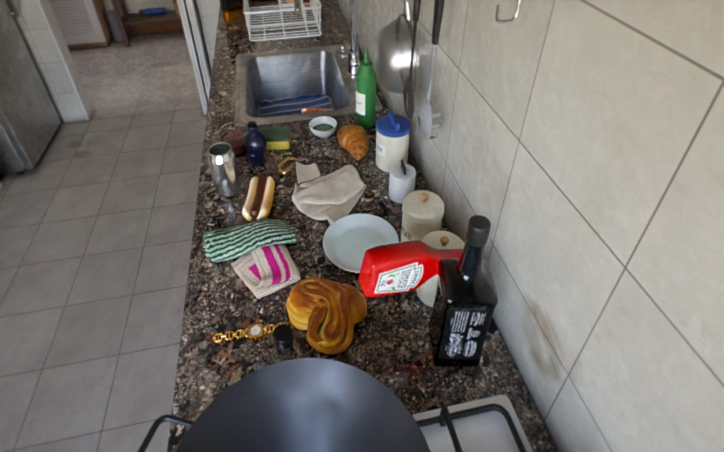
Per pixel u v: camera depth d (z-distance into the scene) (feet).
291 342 2.086
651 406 1.534
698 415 1.349
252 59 5.611
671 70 1.295
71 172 8.914
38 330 6.208
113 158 9.260
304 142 4.174
